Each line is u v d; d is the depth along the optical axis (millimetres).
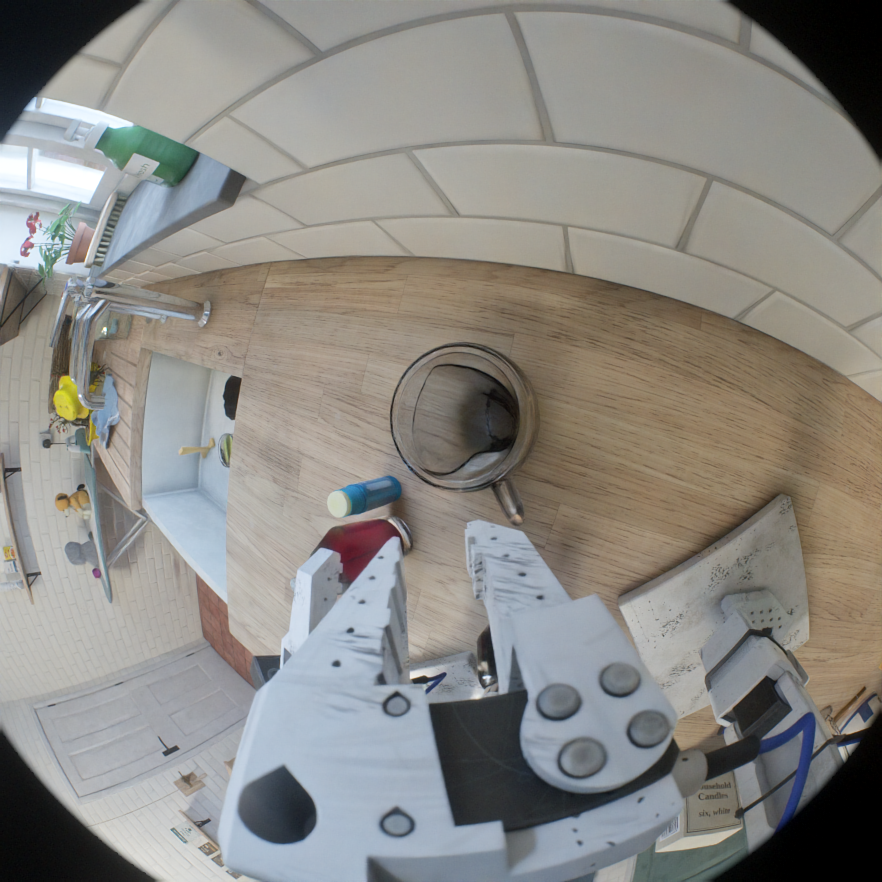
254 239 306
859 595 107
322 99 96
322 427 356
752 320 174
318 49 63
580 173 122
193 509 776
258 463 403
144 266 426
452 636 301
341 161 156
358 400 336
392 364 320
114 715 956
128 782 518
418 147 135
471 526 106
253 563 420
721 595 187
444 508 302
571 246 203
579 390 254
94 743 597
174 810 555
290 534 383
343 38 57
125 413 673
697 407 214
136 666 1517
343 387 344
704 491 212
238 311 424
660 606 210
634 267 195
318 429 359
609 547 245
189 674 1778
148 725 1094
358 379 336
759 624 156
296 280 374
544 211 169
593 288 245
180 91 65
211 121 100
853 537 127
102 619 1312
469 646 294
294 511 378
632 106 66
